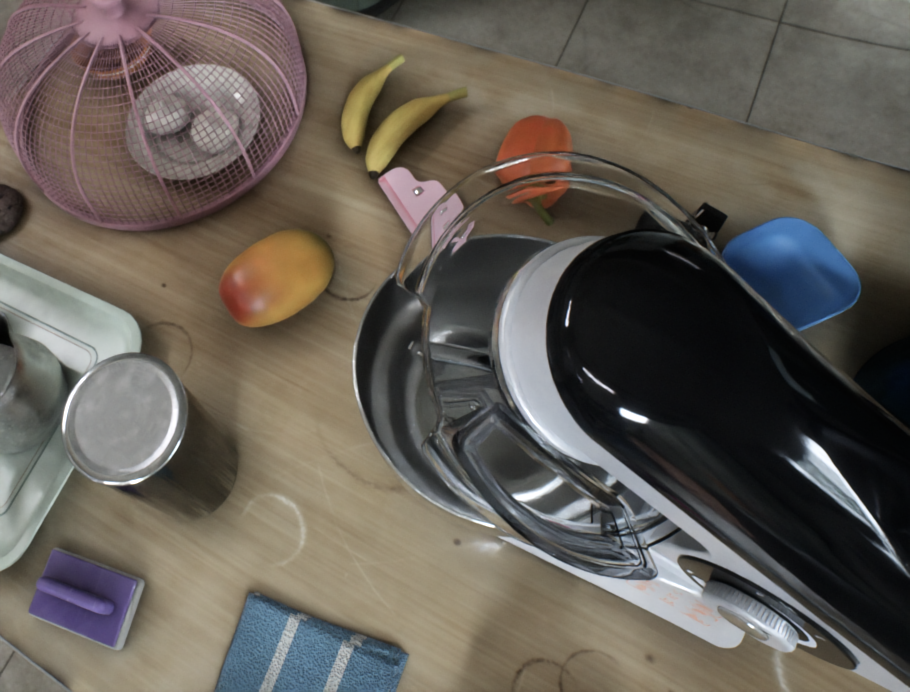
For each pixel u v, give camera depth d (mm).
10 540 787
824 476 379
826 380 395
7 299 925
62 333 887
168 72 1046
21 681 1419
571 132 874
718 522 399
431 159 896
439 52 965
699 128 842
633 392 385
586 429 405
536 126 807
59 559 752
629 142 853
